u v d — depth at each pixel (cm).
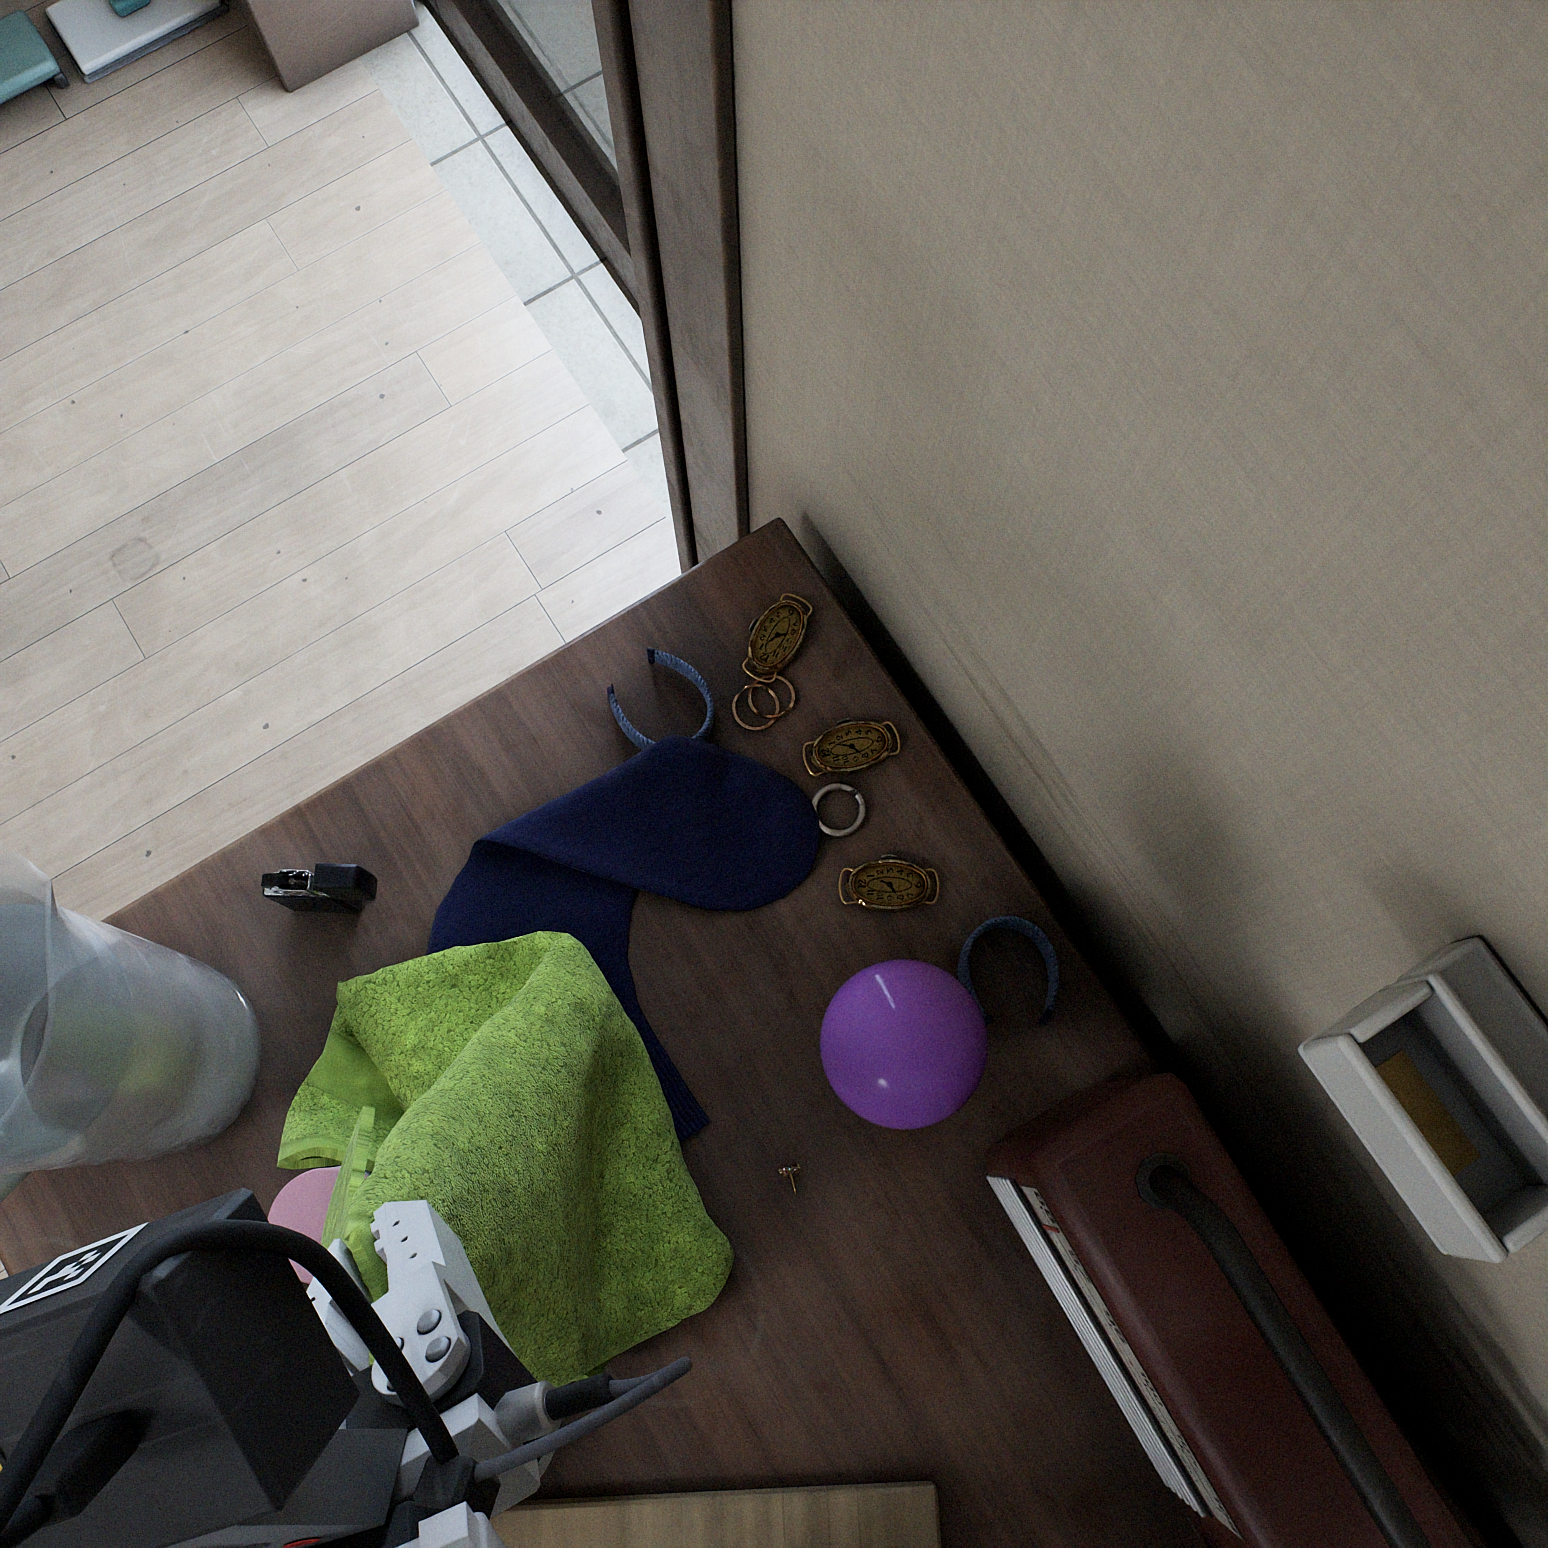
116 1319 22.6
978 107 33.6
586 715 63.6
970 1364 57.5
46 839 138.1
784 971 61.1
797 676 64.0
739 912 61.6
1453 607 28.2
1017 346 38.6
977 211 36.4
